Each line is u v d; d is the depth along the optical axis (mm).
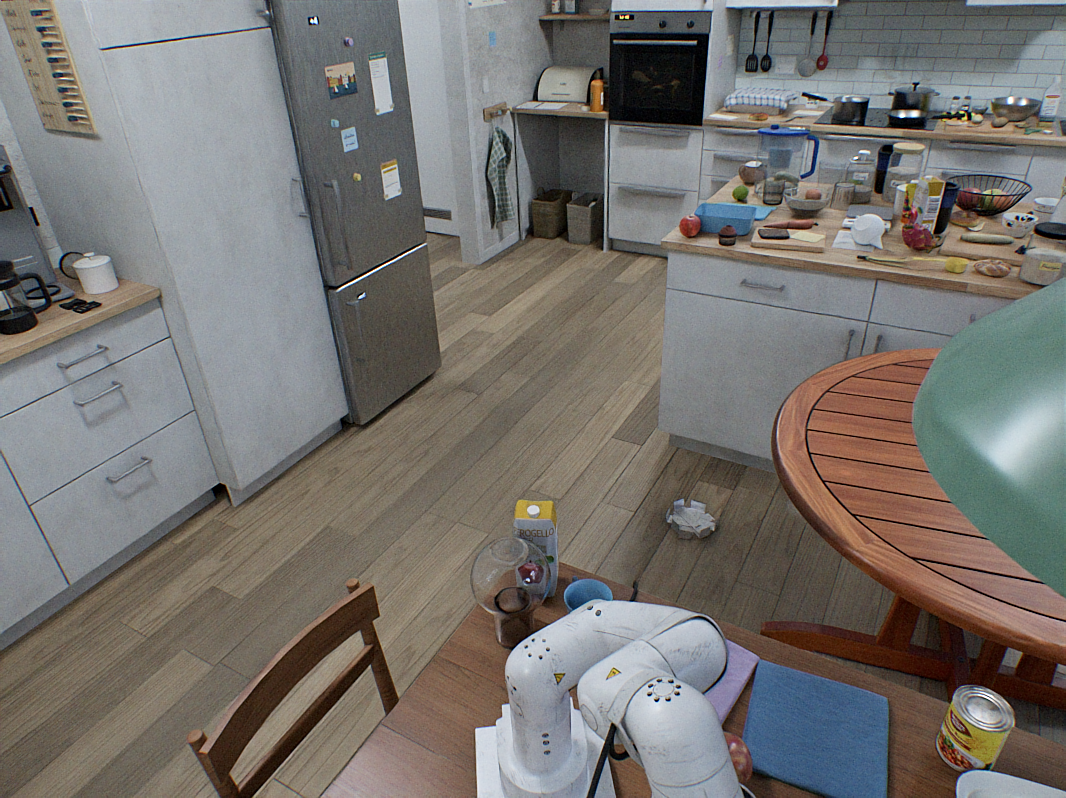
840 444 1748
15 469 2122
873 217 2370
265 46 2399
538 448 3072
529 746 953
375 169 2901
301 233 2715
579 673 914
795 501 1601
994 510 383
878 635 2055
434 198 5329
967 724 1018
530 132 5043
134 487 2473
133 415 2409
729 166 4328
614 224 4877
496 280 4659
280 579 2483
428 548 2583
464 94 4355
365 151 2831
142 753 1954
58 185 2373
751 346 2587
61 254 2558
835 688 1177
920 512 1532
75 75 2050
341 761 1911
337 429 3238
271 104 2471
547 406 3351
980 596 1333
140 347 2376
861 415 1851
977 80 4016
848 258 2329
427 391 3511
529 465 2973
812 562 2448
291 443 2918
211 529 2718
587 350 3800
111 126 2095
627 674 710
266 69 2422
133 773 1907
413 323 3347
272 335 2705
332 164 2698
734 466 2911
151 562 2581
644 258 4877
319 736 1975
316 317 2880
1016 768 1061
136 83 2062
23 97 2239
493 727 1133
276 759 1226
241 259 2508
